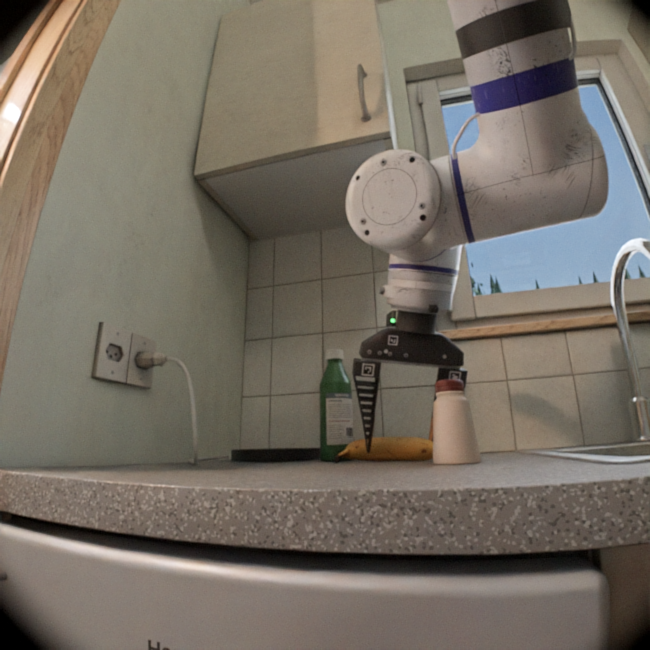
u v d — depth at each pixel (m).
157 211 0.719
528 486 0.222
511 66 0.297
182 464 0.619
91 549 0.289
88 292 0.546
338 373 0.692
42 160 0.465
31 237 0.447
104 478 0.323
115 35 0.614
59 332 0.491
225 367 0.910
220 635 0.241
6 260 0.412
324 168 0.816
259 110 0.828
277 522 0.255
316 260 1.028
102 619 0.265
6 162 0.419
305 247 1.049
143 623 0.257
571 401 0.770
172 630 0.250
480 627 0.206
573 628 0.192
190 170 0.841
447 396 0.501
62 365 0.491
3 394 0.405
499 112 0.326
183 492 0.279
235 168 0.807
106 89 0.597
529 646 0.195
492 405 0.811
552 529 0.212
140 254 0.665
